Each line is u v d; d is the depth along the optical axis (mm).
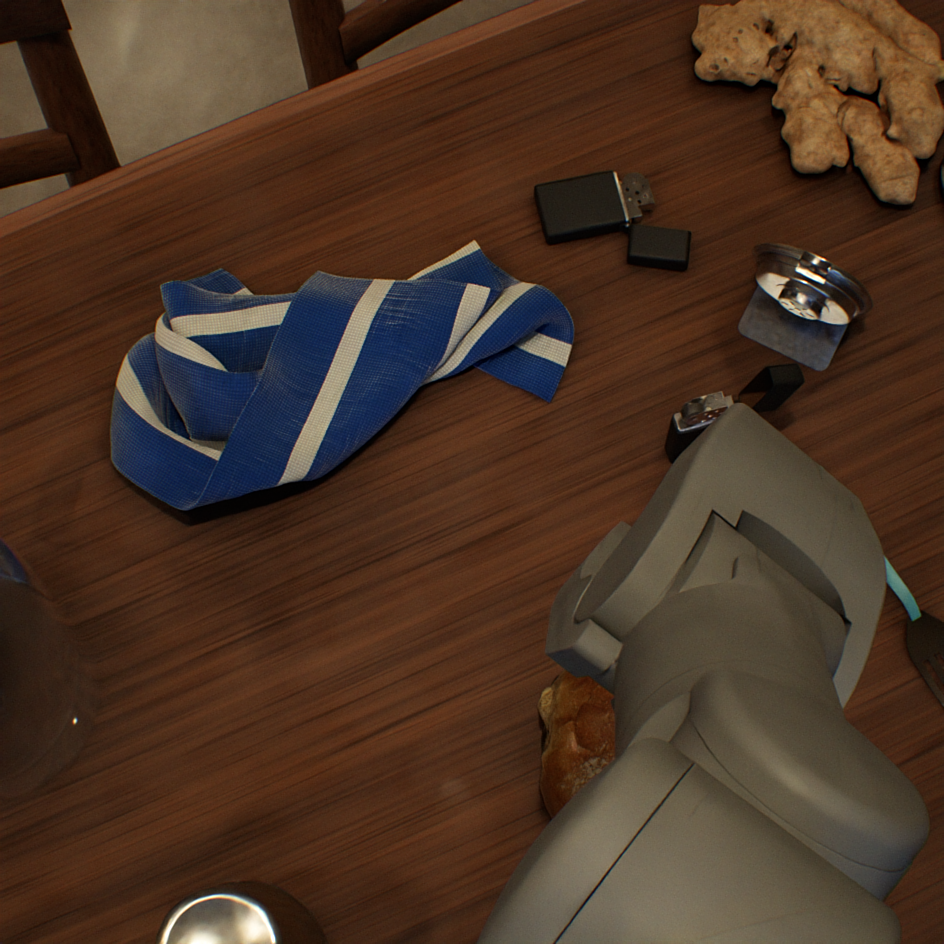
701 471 581
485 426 861
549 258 891
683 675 477
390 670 821
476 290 855
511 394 866
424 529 843
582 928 343
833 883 357
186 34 1785
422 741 810
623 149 912
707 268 889
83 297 883
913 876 789
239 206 900
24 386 867
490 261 888
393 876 789
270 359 843
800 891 350
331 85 924
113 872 789
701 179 906
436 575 836
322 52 1105
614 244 893
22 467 853
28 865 789
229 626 827
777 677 468
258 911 707
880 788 417
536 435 859
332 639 825
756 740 408
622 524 670
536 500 848
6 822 796
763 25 913
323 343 856
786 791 402
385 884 788
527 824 797
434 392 866
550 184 892
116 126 1749
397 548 840
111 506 847
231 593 833
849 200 903
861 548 607
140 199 902
